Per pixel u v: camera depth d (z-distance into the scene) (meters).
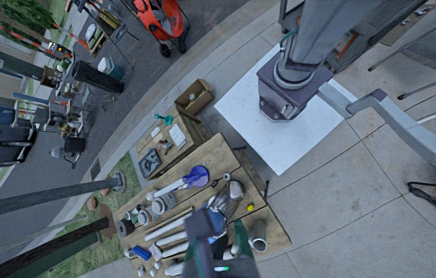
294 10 0.933
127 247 0.570
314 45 0.121
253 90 0.573
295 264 0.912
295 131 0.498
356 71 0.867
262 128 0.546
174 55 1.614
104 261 1.921
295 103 0.316
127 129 1.844
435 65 0.572
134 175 1.686
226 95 0.619
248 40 1.229
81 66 1.307
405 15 0.551
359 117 0.849
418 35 0.739
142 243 0.528
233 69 1.259
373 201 0.768
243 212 0.380
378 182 0.767
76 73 1.292
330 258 0.827
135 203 0.557
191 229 0.086
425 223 0.658
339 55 0.787
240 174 0.393
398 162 0.728
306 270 0.876
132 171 1.652
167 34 1.279
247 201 0.379
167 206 0.420
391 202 0.724
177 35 1.482
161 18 1.188
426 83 0.704
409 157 0.707
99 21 2.335
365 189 0.797
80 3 1.092
